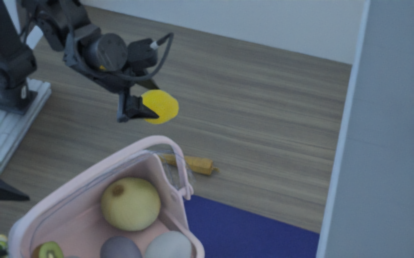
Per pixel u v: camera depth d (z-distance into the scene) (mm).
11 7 1861
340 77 1586
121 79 1185
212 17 1630
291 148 1429
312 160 1410
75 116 1455
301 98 1531
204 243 1256
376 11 344
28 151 1383
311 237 1279
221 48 1630
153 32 1656
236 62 1600
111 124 1446
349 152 279
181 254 1010
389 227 255
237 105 1505
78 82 1525
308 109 1509
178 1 1623
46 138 1409
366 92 304
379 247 249
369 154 279
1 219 1270
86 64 1111
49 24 1100
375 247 249
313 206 1331
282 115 1492
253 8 1578
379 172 273
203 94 1522
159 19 1680
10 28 1289
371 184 269
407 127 291
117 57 1107
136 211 1017
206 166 1346
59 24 1096
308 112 1503
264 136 1447
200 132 1445
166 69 1570
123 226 1029
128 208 1014
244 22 1615
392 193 266
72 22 1114
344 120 294
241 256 1242
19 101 1398
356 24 1532
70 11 1112
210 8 1612
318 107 1515
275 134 1453
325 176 1383
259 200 1333
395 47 326
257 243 1263
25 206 1292
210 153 1407
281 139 1445
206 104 1502
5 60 1292
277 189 1354
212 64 1590
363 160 277
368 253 247
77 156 1382
